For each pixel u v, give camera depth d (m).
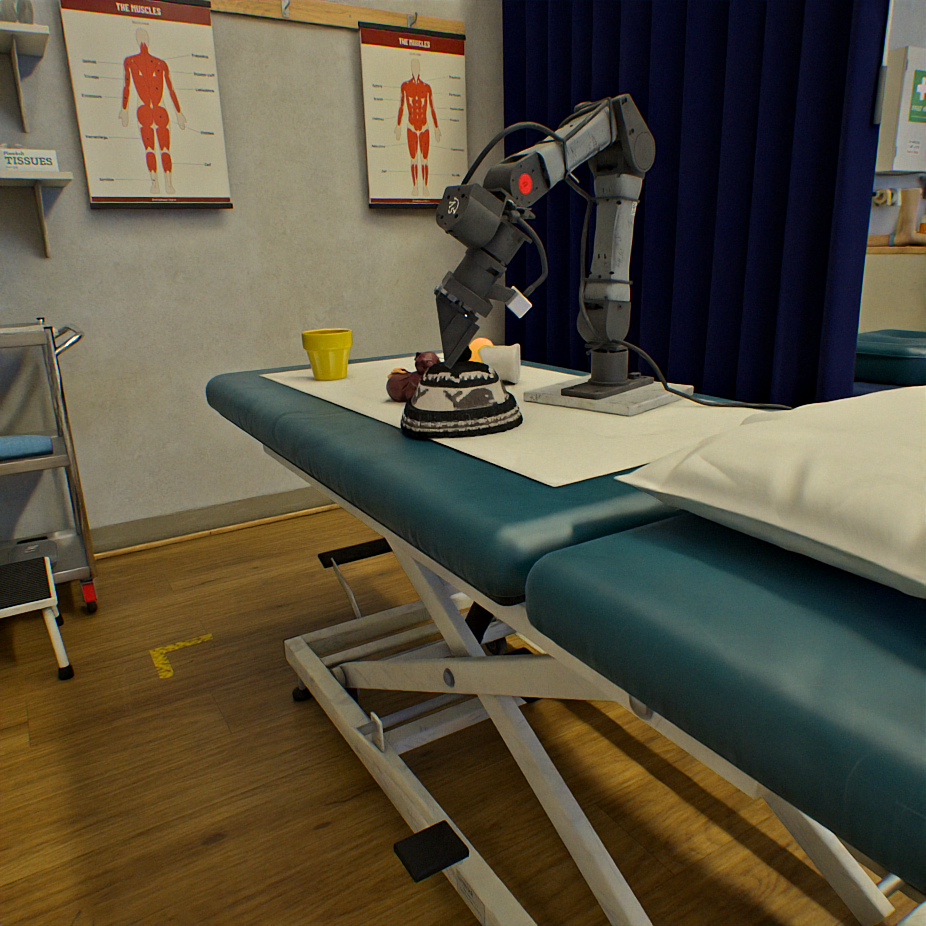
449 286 1.006
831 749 0.422
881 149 4.025
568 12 2.514
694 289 2.230
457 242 2.963
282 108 2.505
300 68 2.506
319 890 1.186
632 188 1.166
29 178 1.963
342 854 1.255
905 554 0.501
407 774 1.250
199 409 2.589
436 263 2.936
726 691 0.481
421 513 0.822
